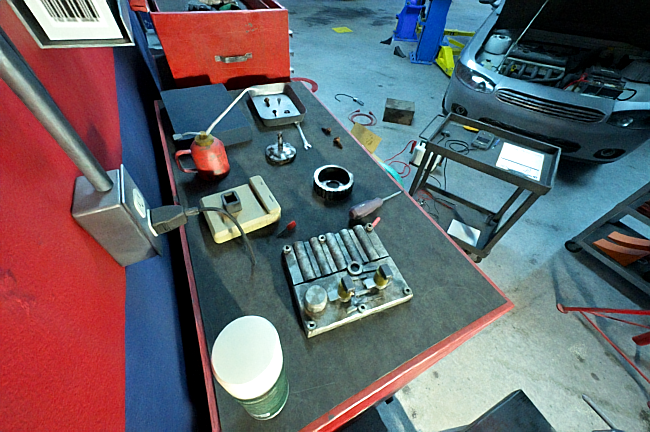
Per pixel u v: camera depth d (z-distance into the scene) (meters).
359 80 4.124
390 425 1.409
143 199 0.382
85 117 0.431
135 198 0.340
